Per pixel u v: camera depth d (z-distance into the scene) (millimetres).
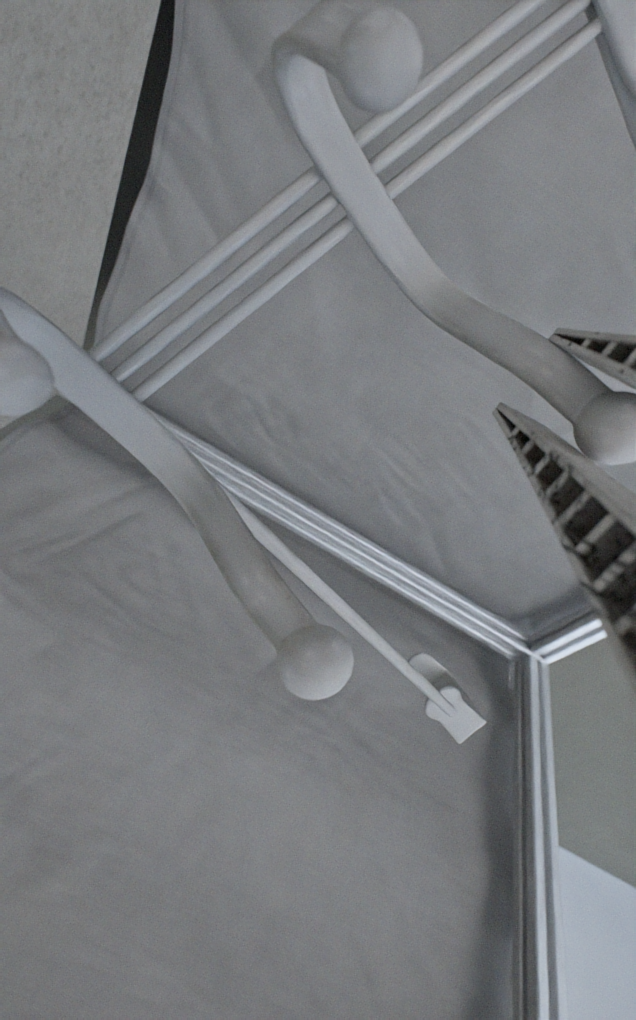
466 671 648
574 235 404
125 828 390
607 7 146
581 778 1055
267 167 450
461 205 417
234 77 410
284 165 445
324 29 102
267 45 382
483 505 592
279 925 396
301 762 467
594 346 121
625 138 364
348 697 548
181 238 508
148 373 607
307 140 135
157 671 456
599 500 96
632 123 168
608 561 97
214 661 497
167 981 344
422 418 550
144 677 447
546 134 371
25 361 97
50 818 373
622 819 1113
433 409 542
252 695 490
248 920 389
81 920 344
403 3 349
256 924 390
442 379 525
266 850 421
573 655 827
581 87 355
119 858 376
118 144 424
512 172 389
